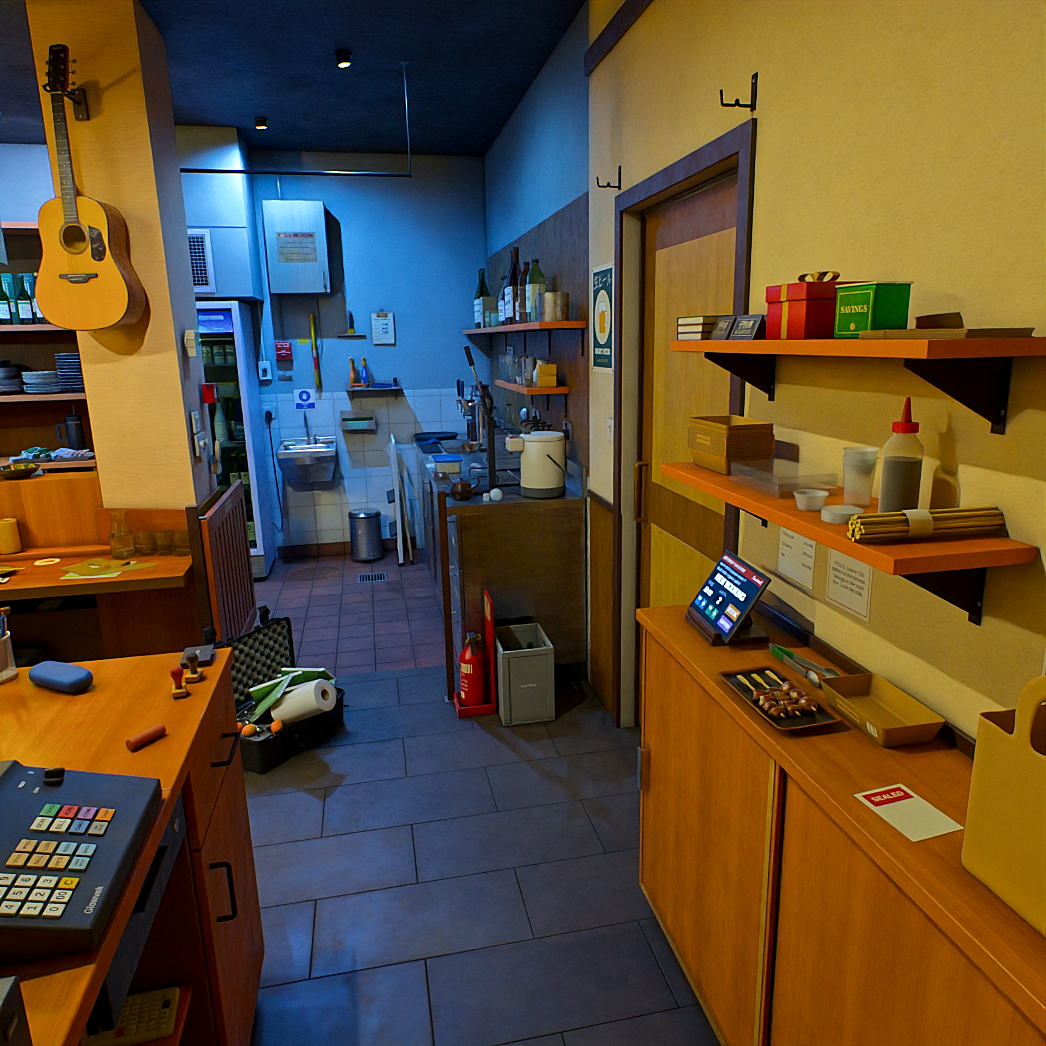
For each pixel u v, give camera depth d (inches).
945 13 48.45
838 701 55.77
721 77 77.80
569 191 135.13
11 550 127.19
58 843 39.81
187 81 151.35
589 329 128.95
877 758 50.23
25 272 201.07
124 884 39.92
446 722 130.71
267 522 218.12
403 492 217.88
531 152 161.37
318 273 208.93
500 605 138.50
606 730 126.95
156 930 55.48
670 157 91.54
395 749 122.41
